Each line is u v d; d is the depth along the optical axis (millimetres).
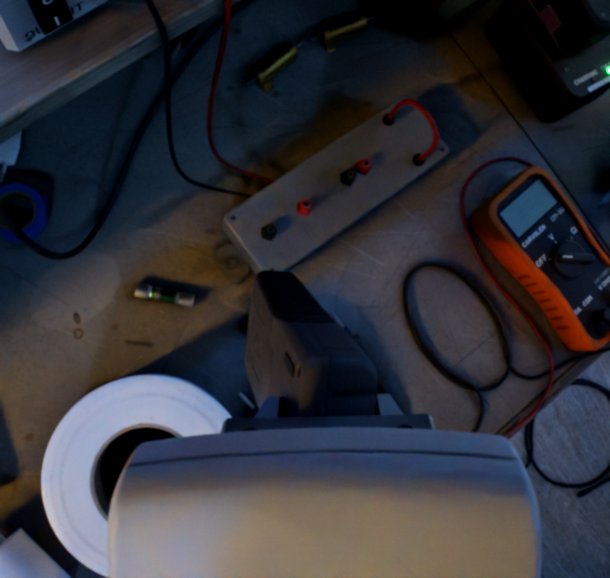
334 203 567
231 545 85
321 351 247
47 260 558
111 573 87
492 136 649
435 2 616
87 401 448
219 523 85
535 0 589
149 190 582
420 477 86
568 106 614
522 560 83
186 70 602
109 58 286
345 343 262
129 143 584
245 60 614
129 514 87
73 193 569
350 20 620
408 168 584
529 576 84
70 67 281
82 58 283
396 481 86
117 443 548
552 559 1432
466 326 617
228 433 99
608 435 1496
